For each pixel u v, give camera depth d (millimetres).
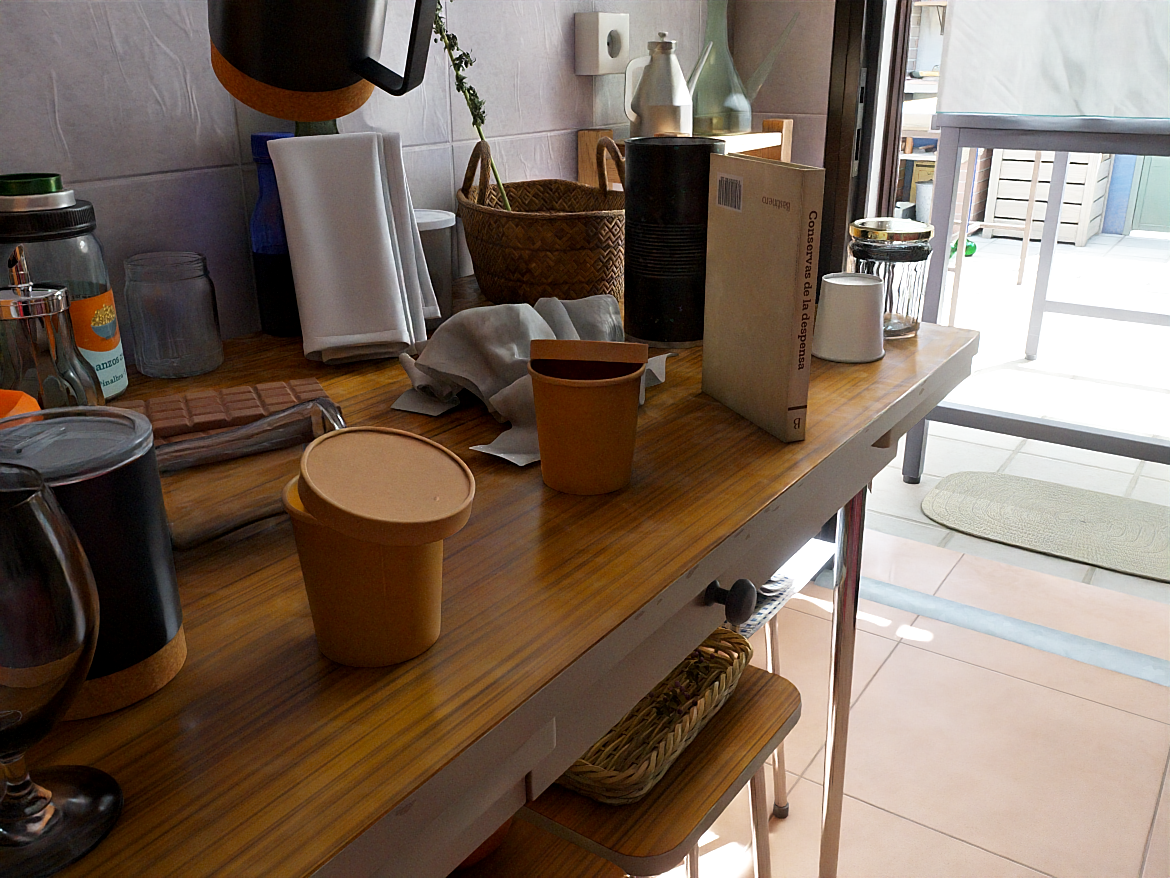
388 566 483
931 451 2830
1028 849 1424
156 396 904
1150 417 3081
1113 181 6018
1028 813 1491
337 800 416
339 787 423
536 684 491
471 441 797
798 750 1627
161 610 481
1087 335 3960
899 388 916
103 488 441
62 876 378
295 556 617
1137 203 5983
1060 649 1885
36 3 869
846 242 1897
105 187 952
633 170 1001
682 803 861
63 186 919
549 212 1400
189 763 438
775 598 1162
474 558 613
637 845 816
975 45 2216
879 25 1784
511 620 547
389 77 508
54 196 822
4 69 859
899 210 6262
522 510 677
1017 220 5872
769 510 689
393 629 499
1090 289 4711
